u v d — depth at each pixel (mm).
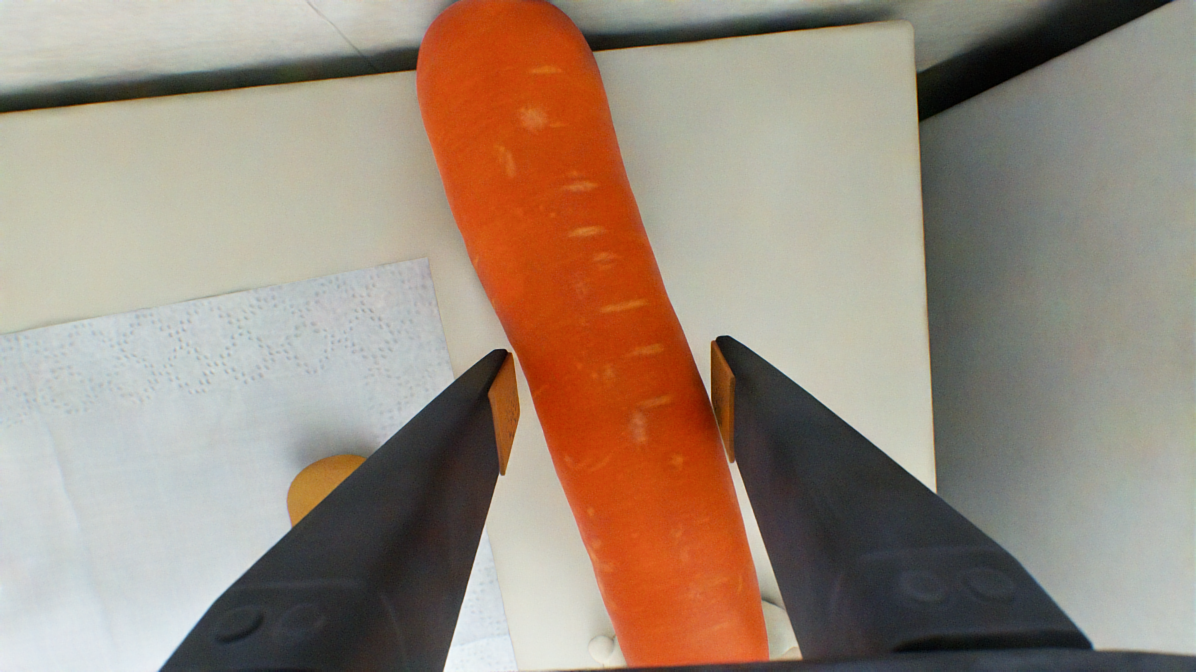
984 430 256
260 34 167
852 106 189
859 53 187
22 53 163
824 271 195
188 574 198
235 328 189
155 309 188
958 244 259
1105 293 188
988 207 237
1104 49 178
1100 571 202
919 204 194
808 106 189
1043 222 210
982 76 297
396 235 189
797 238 193
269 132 184
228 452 194
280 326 190
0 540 194
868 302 197
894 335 198
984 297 246
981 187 240
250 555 198
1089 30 245
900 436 202
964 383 266
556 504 201
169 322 188
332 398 193
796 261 194
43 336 187
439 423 115
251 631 66
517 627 205
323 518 86
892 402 201
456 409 121
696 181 190
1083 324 198
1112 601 199
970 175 245
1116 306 184
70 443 191
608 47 205
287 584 72
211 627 67
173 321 188
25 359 187
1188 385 165
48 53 165
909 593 65
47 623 198
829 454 94
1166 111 162
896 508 80
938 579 66
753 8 187
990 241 238
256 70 191
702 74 186
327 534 82
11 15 144
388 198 187
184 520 196
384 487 93
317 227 187
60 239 185
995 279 238
